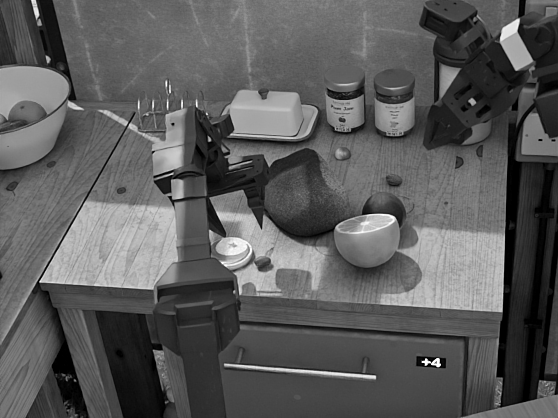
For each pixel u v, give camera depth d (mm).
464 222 1613
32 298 1580
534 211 1911
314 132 1865
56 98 1929
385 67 1935
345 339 1549
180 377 1688
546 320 2255
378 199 1572
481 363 1531
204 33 1966
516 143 1767
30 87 1956
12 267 1627
